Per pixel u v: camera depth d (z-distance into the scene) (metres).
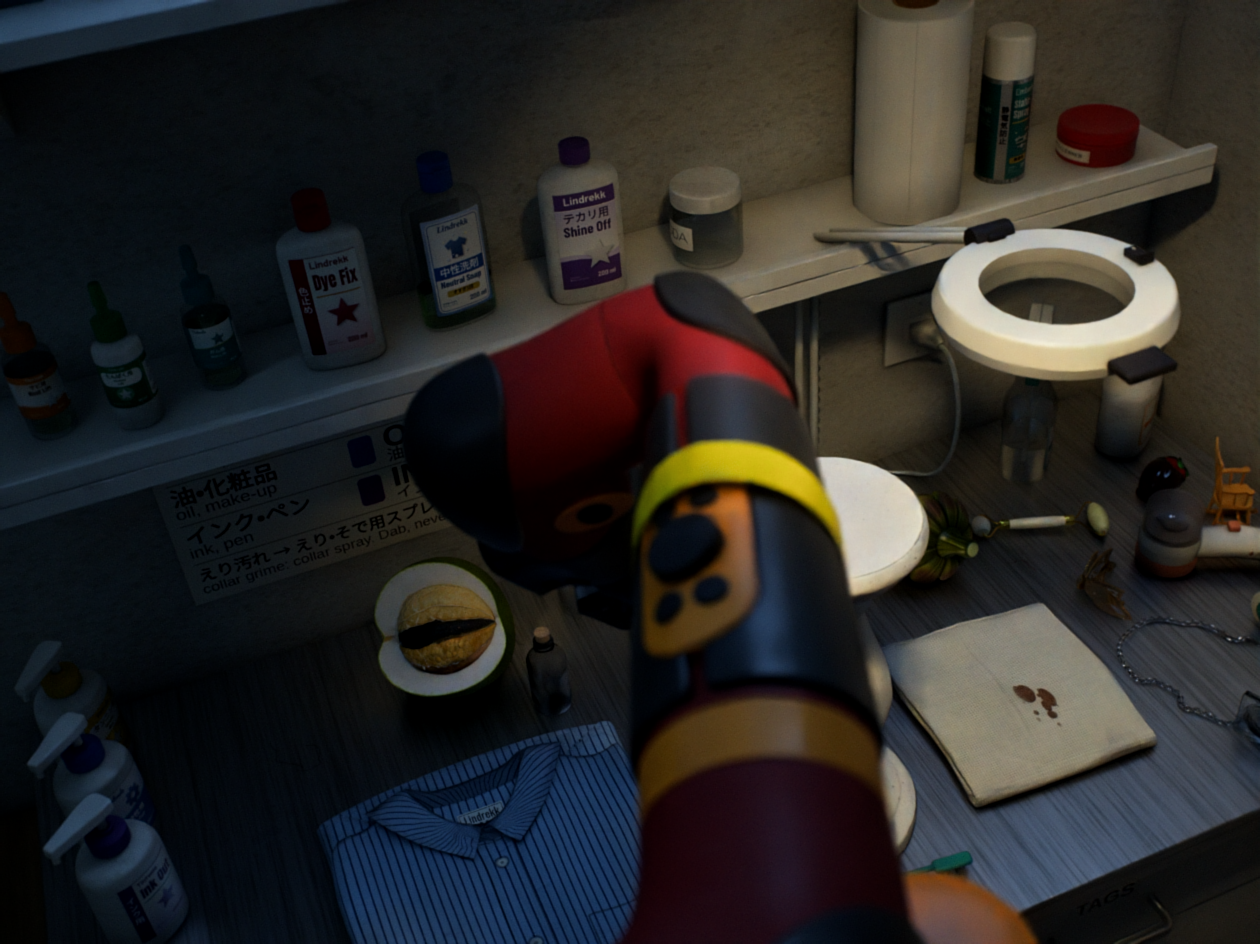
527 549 0.772
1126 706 1.306
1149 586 1.458
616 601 0.973
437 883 1.202
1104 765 1.279
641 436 0.695
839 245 1.312
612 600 0.953
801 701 0.473
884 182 1.313
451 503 0.716
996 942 0.519
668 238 1.349
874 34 1.236
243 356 1.238
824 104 1.370
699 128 1.331
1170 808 1.236
